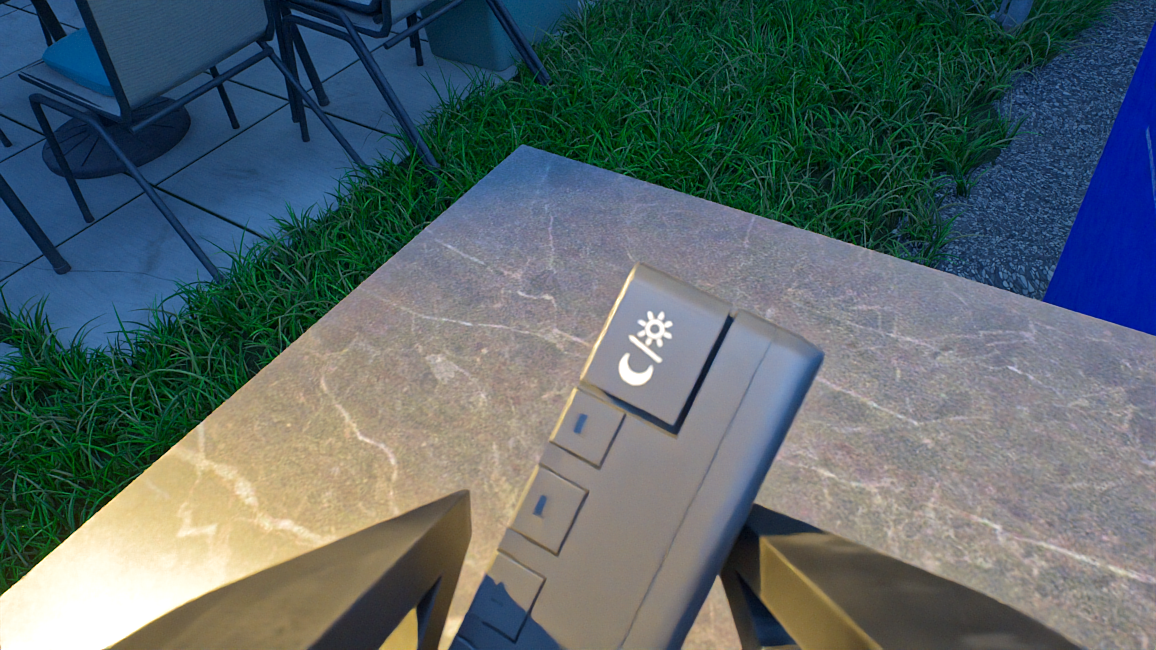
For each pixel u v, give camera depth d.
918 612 0.082
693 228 0.607
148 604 0.418
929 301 0.531
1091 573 0.390
